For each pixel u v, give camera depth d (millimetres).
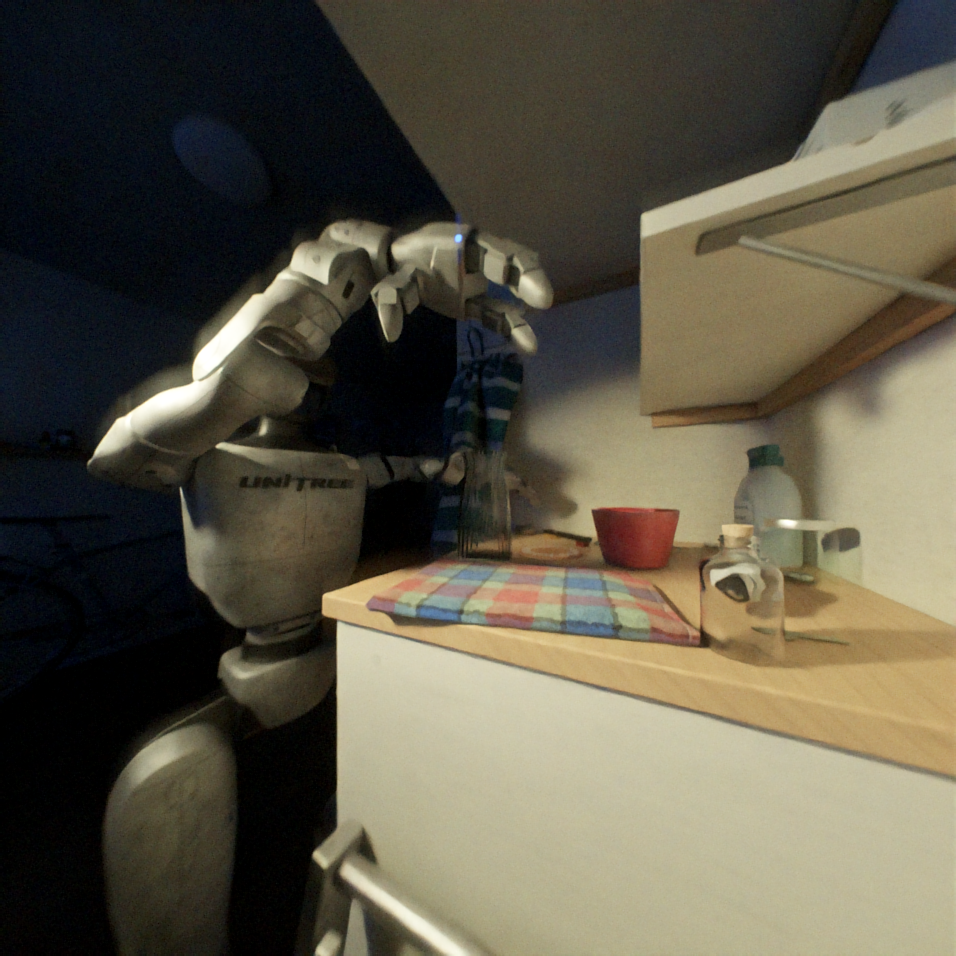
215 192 1035
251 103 842
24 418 1384
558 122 392
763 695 160
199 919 304
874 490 314
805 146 238
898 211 176
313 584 420
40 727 1091
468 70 343
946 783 139
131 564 1669
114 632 1356
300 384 285
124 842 284
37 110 856
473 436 756
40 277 1426
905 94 201
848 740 147
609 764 199
